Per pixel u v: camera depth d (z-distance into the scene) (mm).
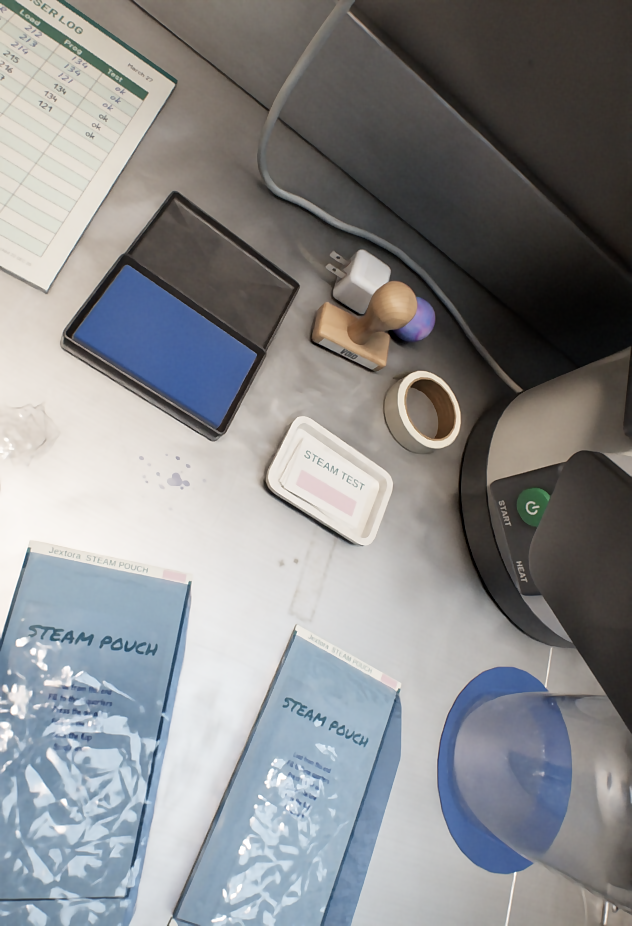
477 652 414
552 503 79
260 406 374
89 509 305
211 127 412
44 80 350
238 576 338
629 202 422
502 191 434
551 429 380
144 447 329
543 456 377
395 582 393
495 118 404
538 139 406
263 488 360
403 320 363
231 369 354
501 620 433
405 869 344
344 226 442
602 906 414
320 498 371
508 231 463
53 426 307
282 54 401
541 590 79
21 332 310
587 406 361
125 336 325
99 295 333
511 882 380
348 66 393
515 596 411
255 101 440
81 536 300
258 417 371
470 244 487
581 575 70
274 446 372
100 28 379
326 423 397
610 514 66
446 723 384
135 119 377
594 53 348
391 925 330
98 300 332
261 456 365
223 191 403
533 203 434
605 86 362
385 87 397
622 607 62
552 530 78
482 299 519
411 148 430
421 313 422
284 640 342
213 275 378
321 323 396
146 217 367
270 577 348
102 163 356
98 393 323
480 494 421
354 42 378
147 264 355
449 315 490
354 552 382
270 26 387
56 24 364
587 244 448
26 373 306
